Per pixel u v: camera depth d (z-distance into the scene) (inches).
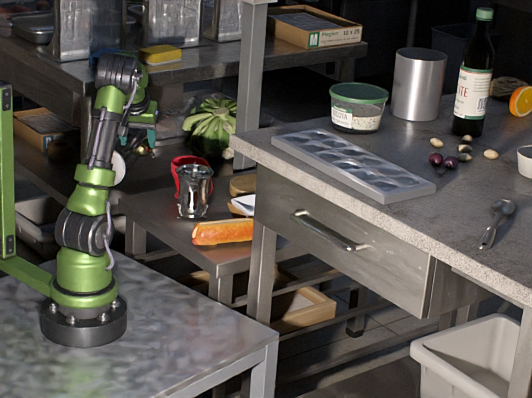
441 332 101.81
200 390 82.08
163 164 119.15
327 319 104.85
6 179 85.89
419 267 72.70
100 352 82.91
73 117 106.29
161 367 81.56
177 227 96.70
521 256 68.14
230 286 92.88
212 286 92.85
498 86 98.52
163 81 105.93
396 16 194.98
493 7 203.66
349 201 75.36
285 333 101.90
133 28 119.67
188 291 92.99
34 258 126.38
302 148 81.35
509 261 67.34
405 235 71.50
